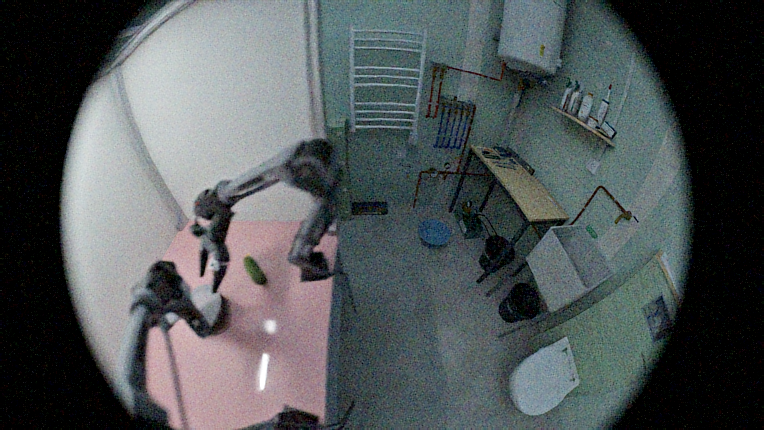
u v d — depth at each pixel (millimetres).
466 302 1294
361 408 783
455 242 1711
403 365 990
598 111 516
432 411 757
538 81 756
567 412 440
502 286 1370
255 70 344
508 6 544
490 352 1000
